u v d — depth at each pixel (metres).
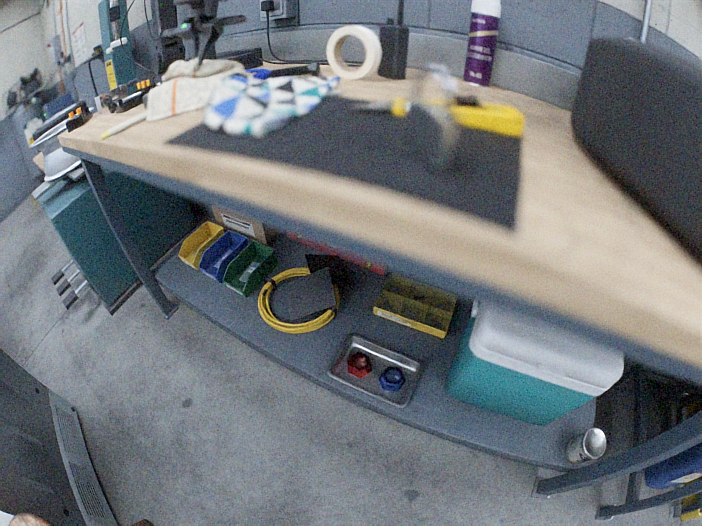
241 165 0.248
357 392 0.774
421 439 0.866
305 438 0.859
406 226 0.207
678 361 0.148
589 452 0.519
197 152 0.276
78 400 0.784
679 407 0.759
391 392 0.772
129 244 0.878
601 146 0.261
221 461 0.766
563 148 0.332
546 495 0.663
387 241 0.224
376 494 0.732
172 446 0.768
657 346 0.154
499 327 0.533
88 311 1.116
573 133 0.402
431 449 0.839
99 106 0.555
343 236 0.243
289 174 0.234
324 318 0.909
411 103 0.221
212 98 0.301
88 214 0.894
